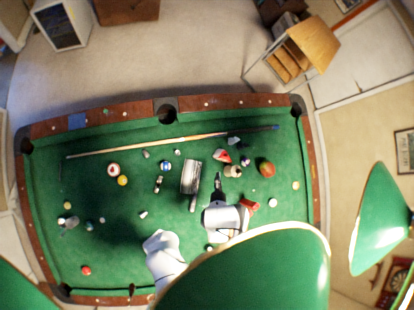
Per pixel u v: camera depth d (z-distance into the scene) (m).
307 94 2.388
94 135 0.904
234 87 2.038
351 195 1.802
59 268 0.716
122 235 0.883
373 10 0.812
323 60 1.213
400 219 0.179
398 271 0.687
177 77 1.869
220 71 2.016
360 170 1.652
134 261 0.877
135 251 0.889
